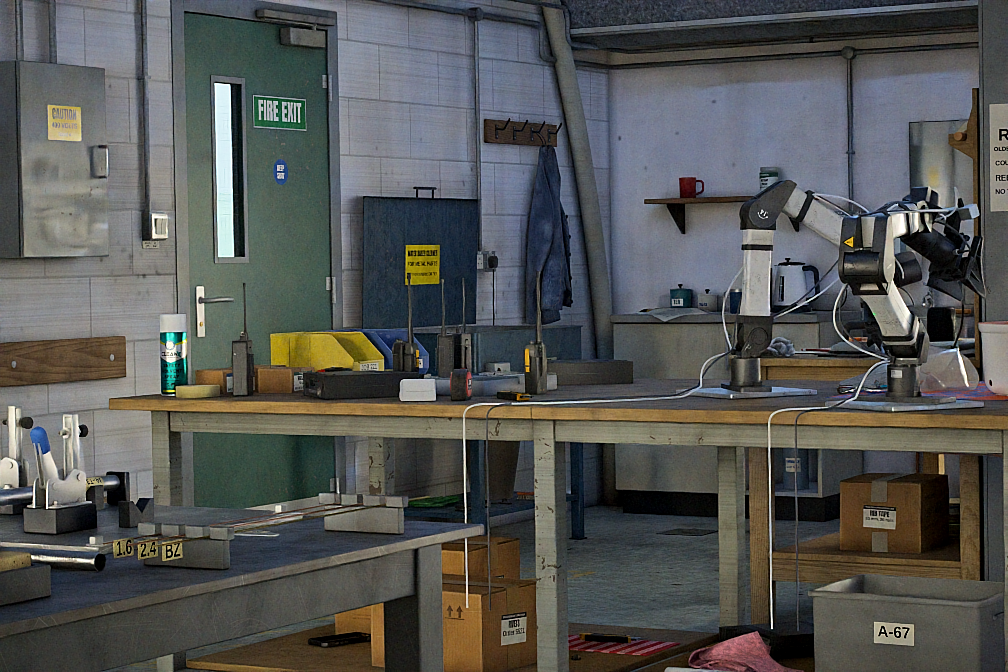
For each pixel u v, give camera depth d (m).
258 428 5.243
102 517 2.769
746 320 5.062
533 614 5.297
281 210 8.920
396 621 2.667
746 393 4.974
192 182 8.450
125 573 2.325
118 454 8.092
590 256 10.961
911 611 4.984
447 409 4.931
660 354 10.559
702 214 10.986
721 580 5.667
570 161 10.879
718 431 4.683
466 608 5.151
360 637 5.620
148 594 2.181
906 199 4.677
